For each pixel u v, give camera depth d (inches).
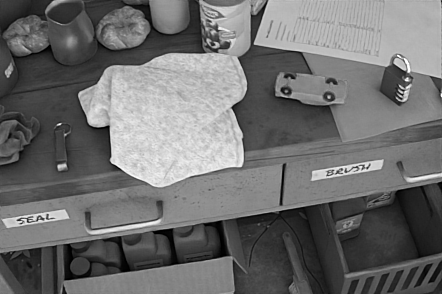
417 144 35.64
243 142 32.59
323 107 33.89
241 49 36.31
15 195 31.72
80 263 53.35
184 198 35.96
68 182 31.60
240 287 62.26
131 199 35.18
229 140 31.95
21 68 36.95
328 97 32.85
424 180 39.01
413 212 63.61
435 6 38.70
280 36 37.58
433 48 36.59
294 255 61.15
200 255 58.35
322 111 33.72
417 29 37.72
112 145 31.65
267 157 32.70
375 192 39.22
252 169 34.81
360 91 34.41
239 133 32.39
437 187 61.20
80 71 36.48
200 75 34.50
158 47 37.46
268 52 36.85
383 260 63.15
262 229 66.43
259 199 37.36
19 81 36.24
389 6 39.16
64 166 31.73
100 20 39.38
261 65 36.12
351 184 37.81
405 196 65.43
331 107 33.74
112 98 31.98
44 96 35.33
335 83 33.46
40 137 33.39
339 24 38.01
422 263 53.88
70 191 32.23
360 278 53.76
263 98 34.48
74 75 36.29
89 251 55.56
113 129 31.65
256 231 66.31
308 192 37.67
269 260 64.05
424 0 39.27
